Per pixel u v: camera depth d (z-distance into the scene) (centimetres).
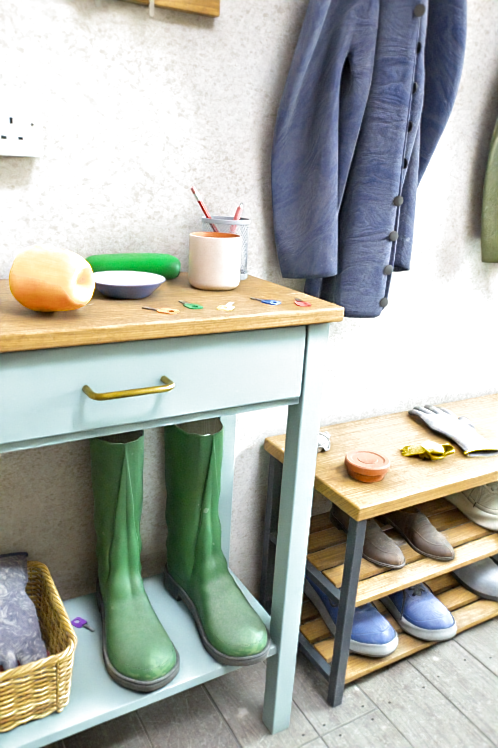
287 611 104.1
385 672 128.5
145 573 125.6
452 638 139.4
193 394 81.5
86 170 95.6
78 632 107.4
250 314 80.2
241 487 131.2
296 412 93.0
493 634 141.0
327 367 132.7
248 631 102.2
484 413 148.3
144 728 113.1
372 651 121.9
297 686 123.8
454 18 106.7
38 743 87.7
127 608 102.7
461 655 134.3
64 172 94.1
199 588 109.4
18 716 87.8
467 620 136.1
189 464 104.8
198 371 80.8
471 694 124.3
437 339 147.3
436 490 112.4
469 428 132.4
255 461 130.9
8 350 66.2
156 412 79.5
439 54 110.4
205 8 95.0
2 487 104.8
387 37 101.1
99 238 99.8
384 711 119.3
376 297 113.0
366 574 120.9
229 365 82.9
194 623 111.0
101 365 73.8
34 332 67.0
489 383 162.6
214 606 106.5
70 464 109.7
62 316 73.6
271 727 112.5
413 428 137.1
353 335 133.6
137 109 96.5
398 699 122.1
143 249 104.1
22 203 92.5
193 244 91.7
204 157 104.4
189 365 79.8
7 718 86.8
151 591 118.6
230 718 115.7
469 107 129.8
